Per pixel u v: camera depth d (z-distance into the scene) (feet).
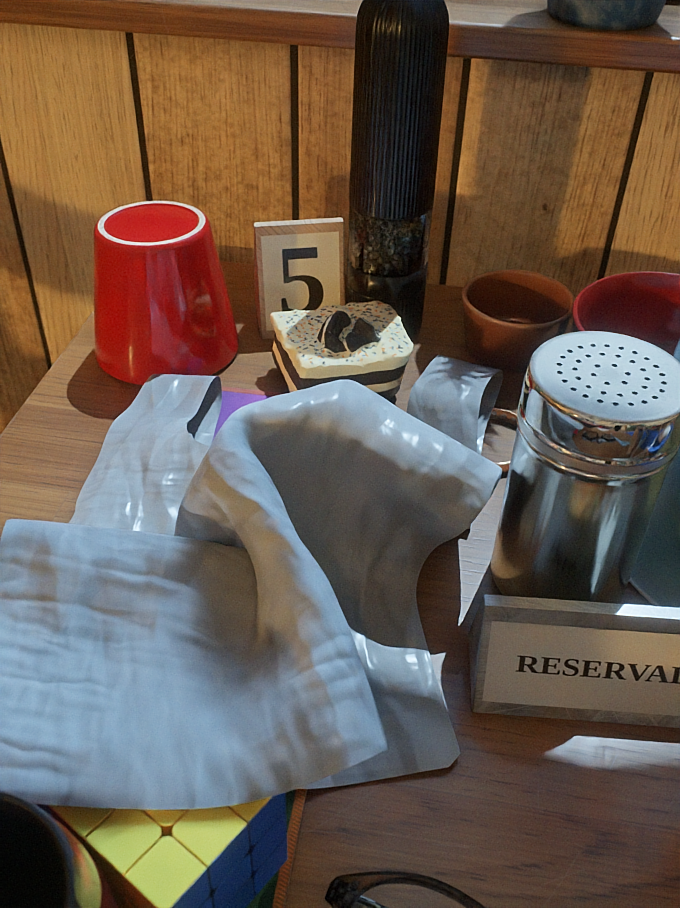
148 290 1.750
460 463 1.313
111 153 2.312
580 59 1.875
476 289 1.997
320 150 2.207
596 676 1.249
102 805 0.944
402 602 1.425
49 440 1.730
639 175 2.105
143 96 2.201
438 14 1.593
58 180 2.390
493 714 1.281
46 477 1.649
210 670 1.117
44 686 1.040
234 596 1.211
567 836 1.145
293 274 1.964
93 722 1.012
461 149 2.146
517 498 1.315
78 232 2.483
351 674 1.027
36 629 1.094
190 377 1.777
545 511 1.270
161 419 1.664
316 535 1.365
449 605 1.435
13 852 0.970
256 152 2.240
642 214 2.163
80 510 1.530
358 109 1.713
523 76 2.010
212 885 0.942
